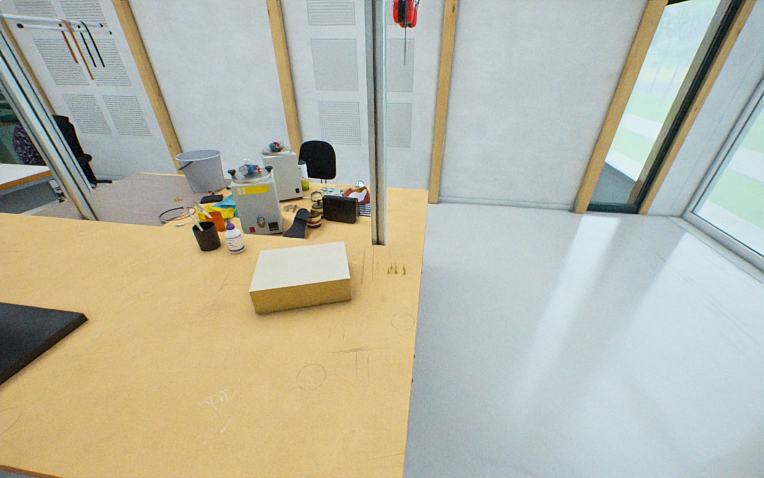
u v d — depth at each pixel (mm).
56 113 3958
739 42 2603
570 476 1308
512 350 1869
